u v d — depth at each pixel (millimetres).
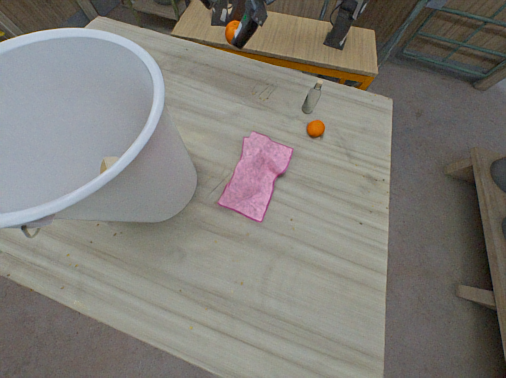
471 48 1555
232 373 305
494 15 1370
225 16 676
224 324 330
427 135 1569
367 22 1710
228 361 311
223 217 404
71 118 300
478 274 1158
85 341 953
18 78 231
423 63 1845
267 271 366
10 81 227
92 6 1891
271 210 414
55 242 370
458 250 1210
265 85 564
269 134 494
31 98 250
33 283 342
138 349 949
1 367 902
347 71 651
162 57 593
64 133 300
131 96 312
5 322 969
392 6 1560
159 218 357
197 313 335
